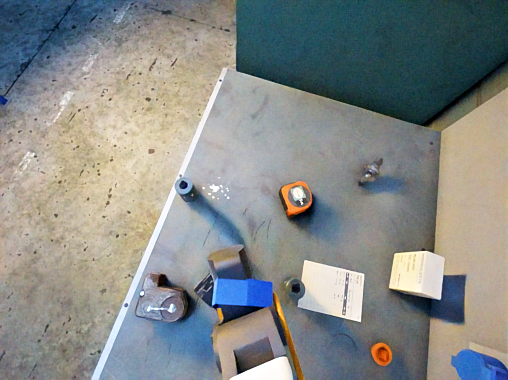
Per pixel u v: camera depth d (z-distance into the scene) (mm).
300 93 705
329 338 521
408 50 611
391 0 524
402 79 690
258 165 629
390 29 578
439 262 480
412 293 509
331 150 656
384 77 701
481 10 495
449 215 579
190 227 570
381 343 510
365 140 673
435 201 633
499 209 464
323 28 621
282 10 609
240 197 600
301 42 675
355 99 808
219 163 623
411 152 672
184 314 498
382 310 545
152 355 490
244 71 836
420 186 643
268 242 572
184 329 508
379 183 637
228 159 628
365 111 702
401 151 670
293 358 253
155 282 493
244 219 585
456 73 630
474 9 497
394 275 556
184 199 573
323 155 650
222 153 632
